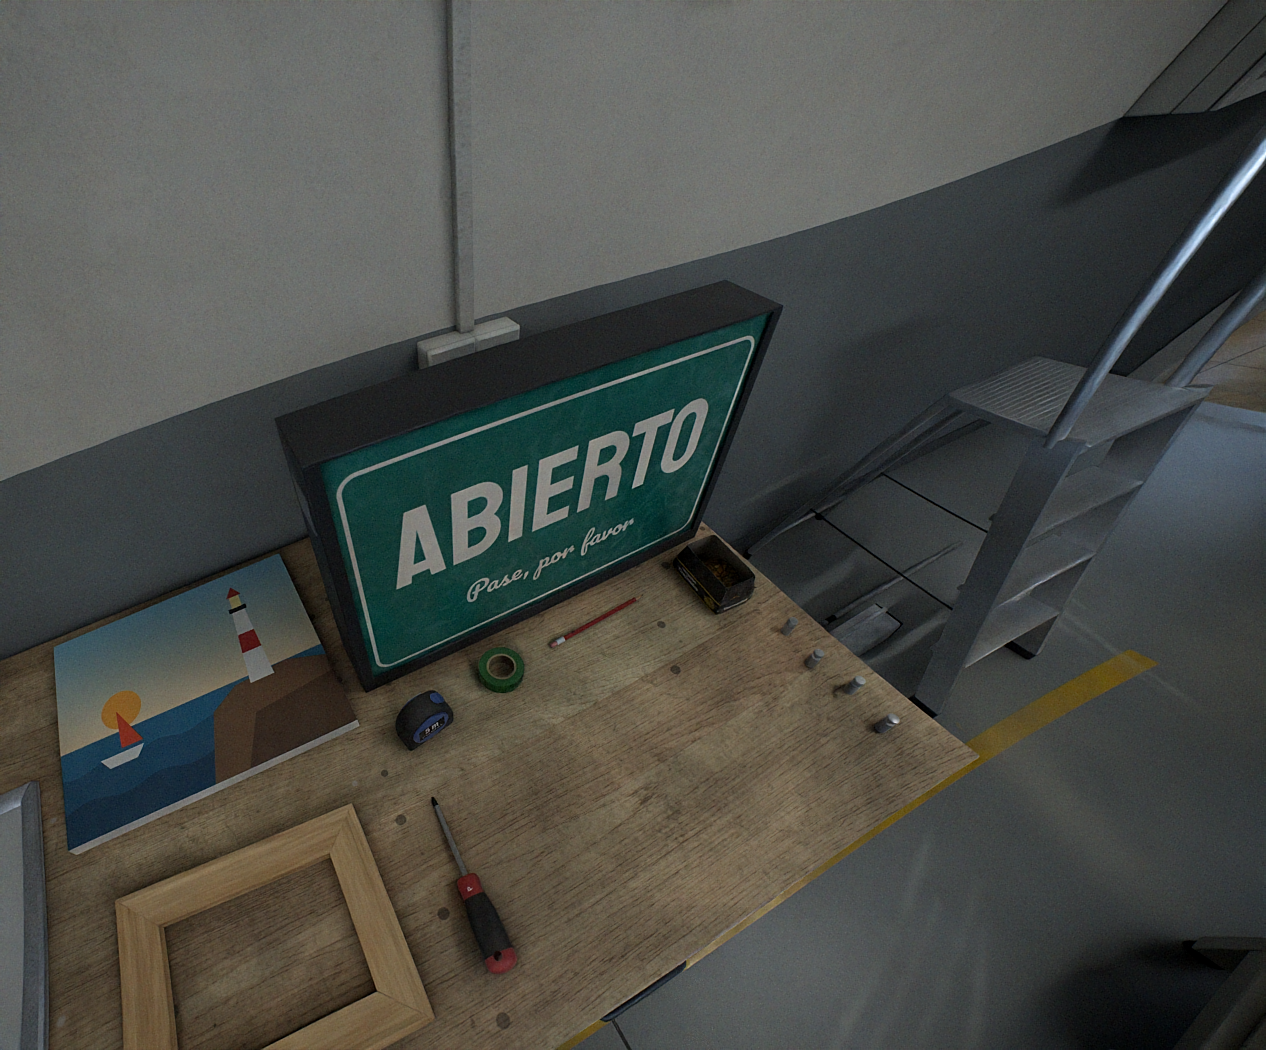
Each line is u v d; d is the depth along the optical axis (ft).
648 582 2.850
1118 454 4.149
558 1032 1.677
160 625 2.868
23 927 1.999
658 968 1.762
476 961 1.829
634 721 2.364
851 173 3.261
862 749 2.166
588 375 1.866
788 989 3.724
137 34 1.612
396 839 2.136
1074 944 3.826
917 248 4.067
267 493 3.025
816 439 5.483
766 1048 3.543
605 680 2.510
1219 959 3.695
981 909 3.951
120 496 2.643
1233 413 7.218
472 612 2.536
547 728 2.387
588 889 1.947
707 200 2.940
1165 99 3.918
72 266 1.932
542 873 2.001
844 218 3.500
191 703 2.546
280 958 1.882
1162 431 3.955
